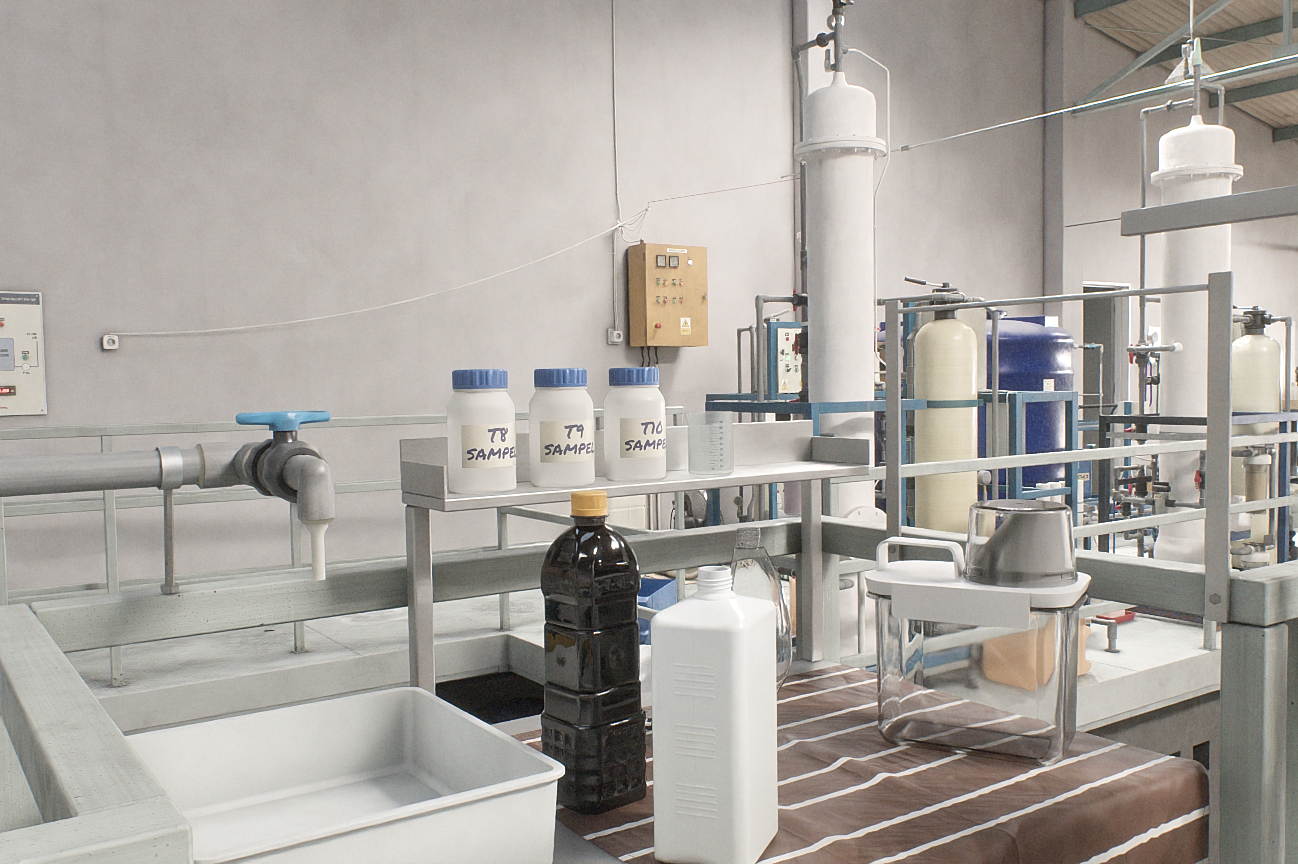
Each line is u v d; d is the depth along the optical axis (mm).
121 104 5730
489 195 6910
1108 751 1034
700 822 791
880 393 7440
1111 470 10929
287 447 887
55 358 5602
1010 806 907
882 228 8831
